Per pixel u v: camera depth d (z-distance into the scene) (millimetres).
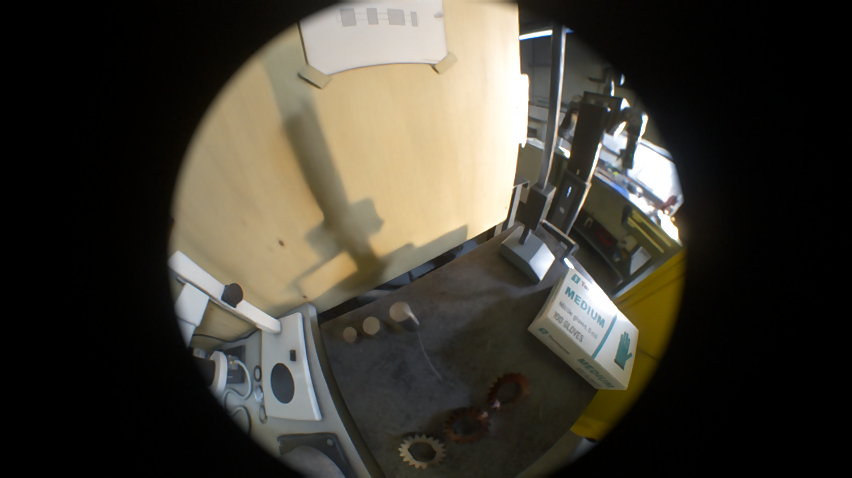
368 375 207
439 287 313
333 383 220
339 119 153
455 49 118
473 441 102
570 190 740
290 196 184
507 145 327
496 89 201
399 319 206
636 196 497
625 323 104
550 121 121
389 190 281
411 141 235
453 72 156
